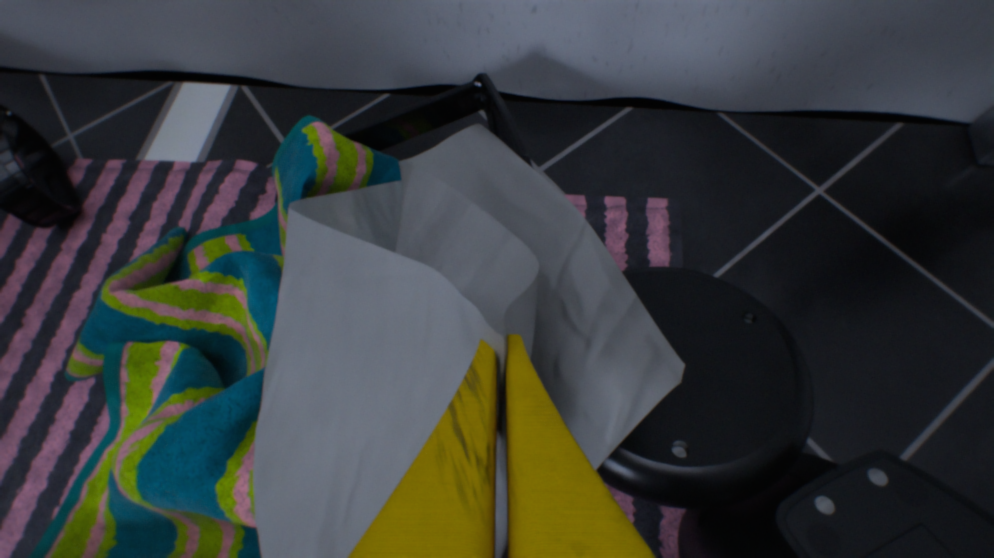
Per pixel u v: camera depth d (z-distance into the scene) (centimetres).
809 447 21.7
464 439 7.3
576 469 6.7
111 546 20.3
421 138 30.2
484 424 7.7
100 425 23.8
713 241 26.1
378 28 27.8
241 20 28.4
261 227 27.3
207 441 16.1
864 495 11.6
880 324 23.7
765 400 13.4
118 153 31.3
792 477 13.8
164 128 31.9
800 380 13.7
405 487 6.4
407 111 24.3
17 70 93.0
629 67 28.3
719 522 13.9
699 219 26.7
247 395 17.1
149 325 20.3
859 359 23.1
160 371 21.1
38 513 22.3
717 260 25.7
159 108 32.7
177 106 32.7
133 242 28.0
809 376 14.1
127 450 16.1
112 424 22.1
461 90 24.0
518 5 25.3
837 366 23.1
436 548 5.4
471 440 7.3
